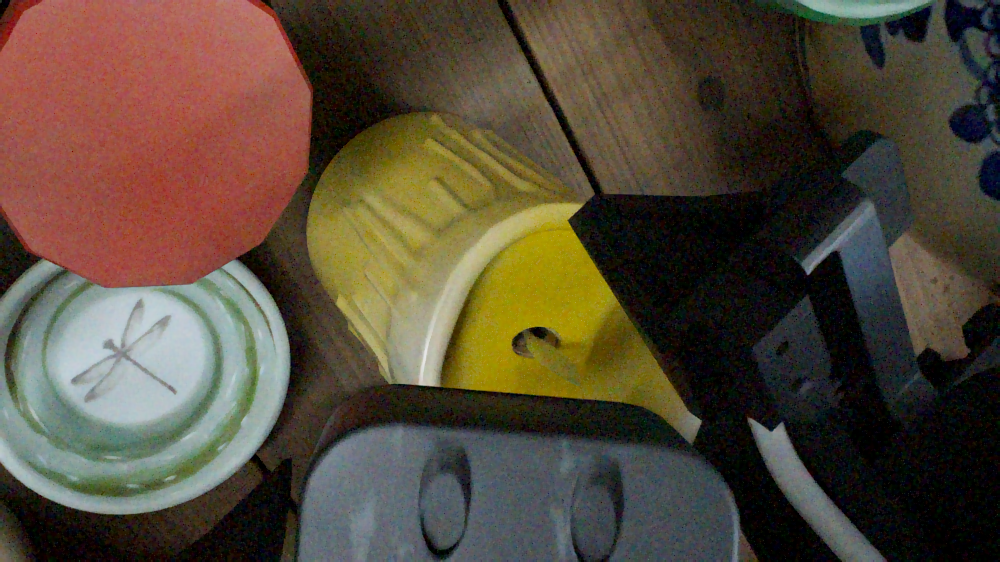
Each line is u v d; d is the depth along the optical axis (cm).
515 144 41.6
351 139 39.6
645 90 42.4
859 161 23.8
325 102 39.0
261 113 26.9
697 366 24.0
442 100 40.2
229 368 40.6
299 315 41.8
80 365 39.2
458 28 39.4
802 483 24.0
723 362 23.6
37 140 25.6
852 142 24.1
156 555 43.9
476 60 40.0
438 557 13.3
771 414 24.1
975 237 34.9
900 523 23.5
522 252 31.8
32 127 25.5
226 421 41.1
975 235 34.8
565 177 42.8
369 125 39.8
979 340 25.1
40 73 25.1
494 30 39.8
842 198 21.2
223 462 40.8
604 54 41.3
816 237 21.0
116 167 26.4
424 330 30.2
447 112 40.4
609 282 28.0
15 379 38.3
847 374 24.9
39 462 39.1
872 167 24.2
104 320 38.8
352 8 38.0
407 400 14.4
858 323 22.6
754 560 53.2
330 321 42.2
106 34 25.2
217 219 27.5
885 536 23.7
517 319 32.7
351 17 38.1
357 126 39.7
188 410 40.9
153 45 25.6
